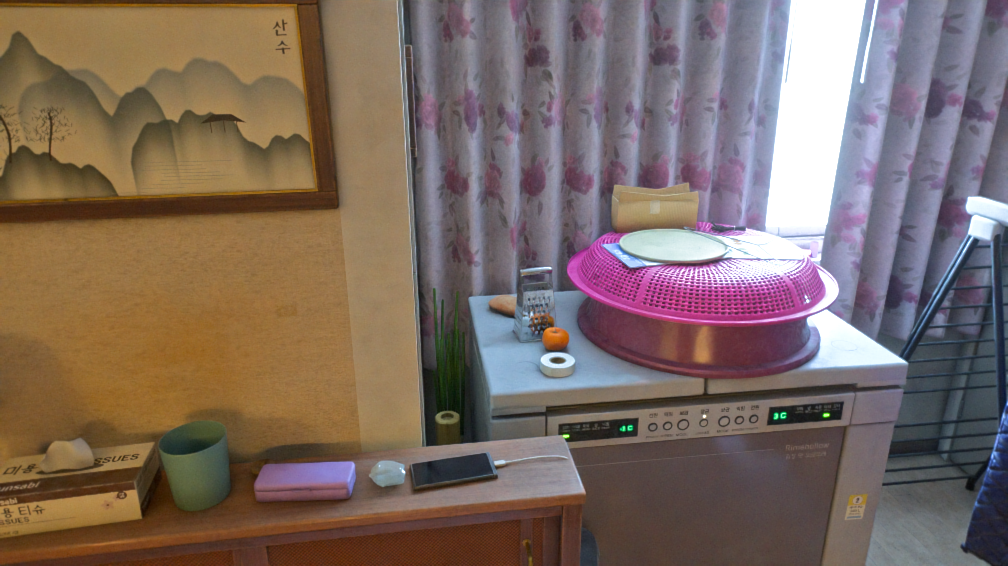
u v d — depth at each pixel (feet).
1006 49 7.487
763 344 5.778
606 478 5.939
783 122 8.257
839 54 8.073
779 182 8.514
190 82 3.547
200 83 3.555
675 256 6.043
